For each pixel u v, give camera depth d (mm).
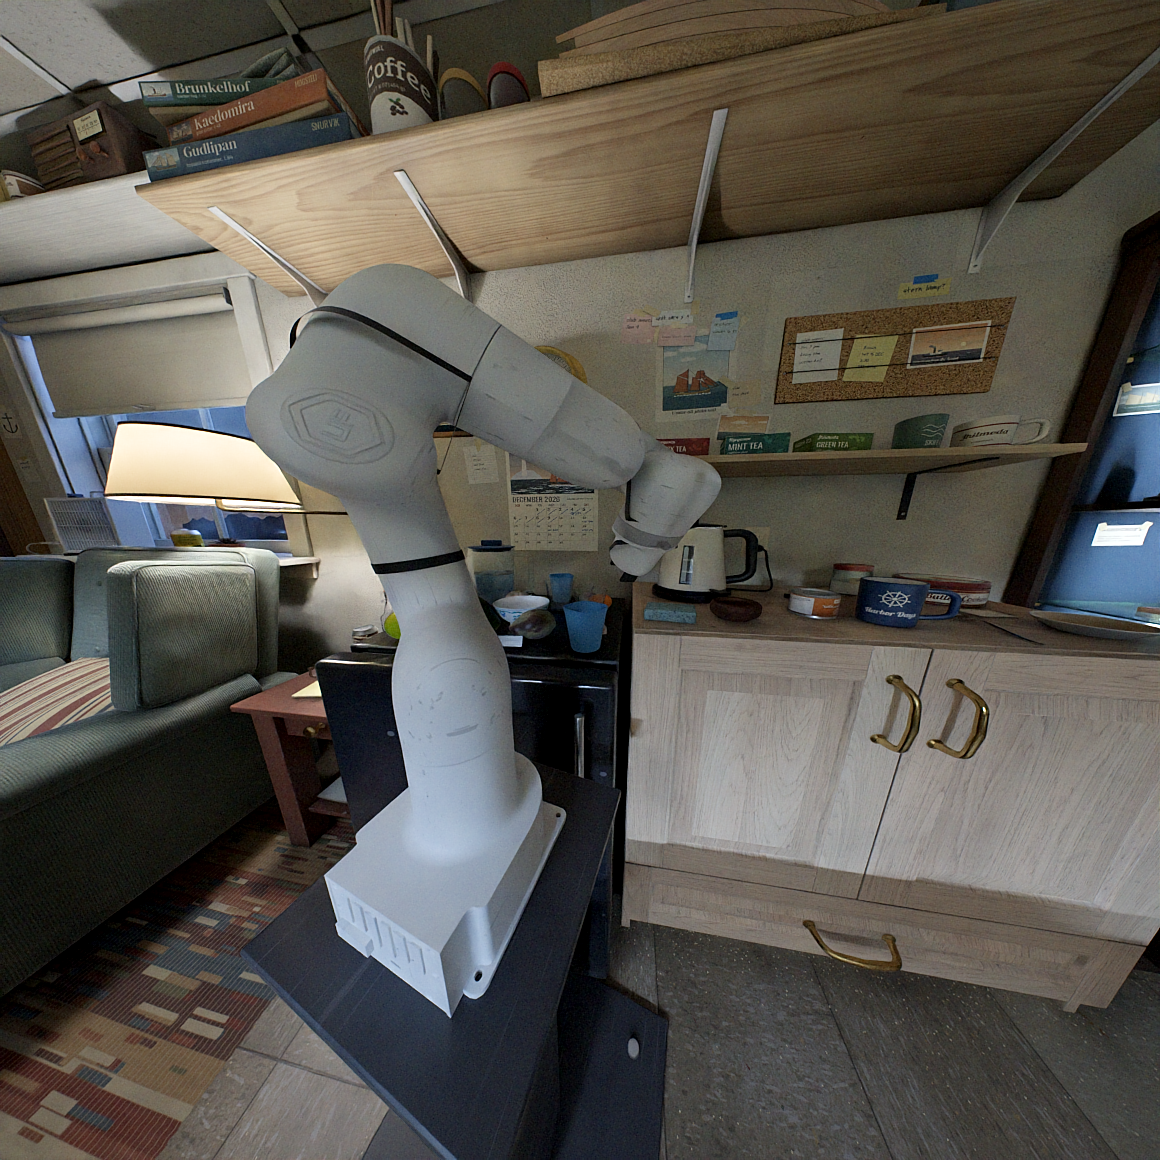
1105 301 612
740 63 422
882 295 660
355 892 186
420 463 159
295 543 1018
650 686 459
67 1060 460
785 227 645
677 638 434
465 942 179
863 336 673
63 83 649
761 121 478
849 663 407
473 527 928
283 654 1167
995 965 493
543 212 615
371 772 485
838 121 477
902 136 495
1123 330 583
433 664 181
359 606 1061
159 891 675
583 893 232
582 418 187
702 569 615
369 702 450
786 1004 518
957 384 669
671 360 746
